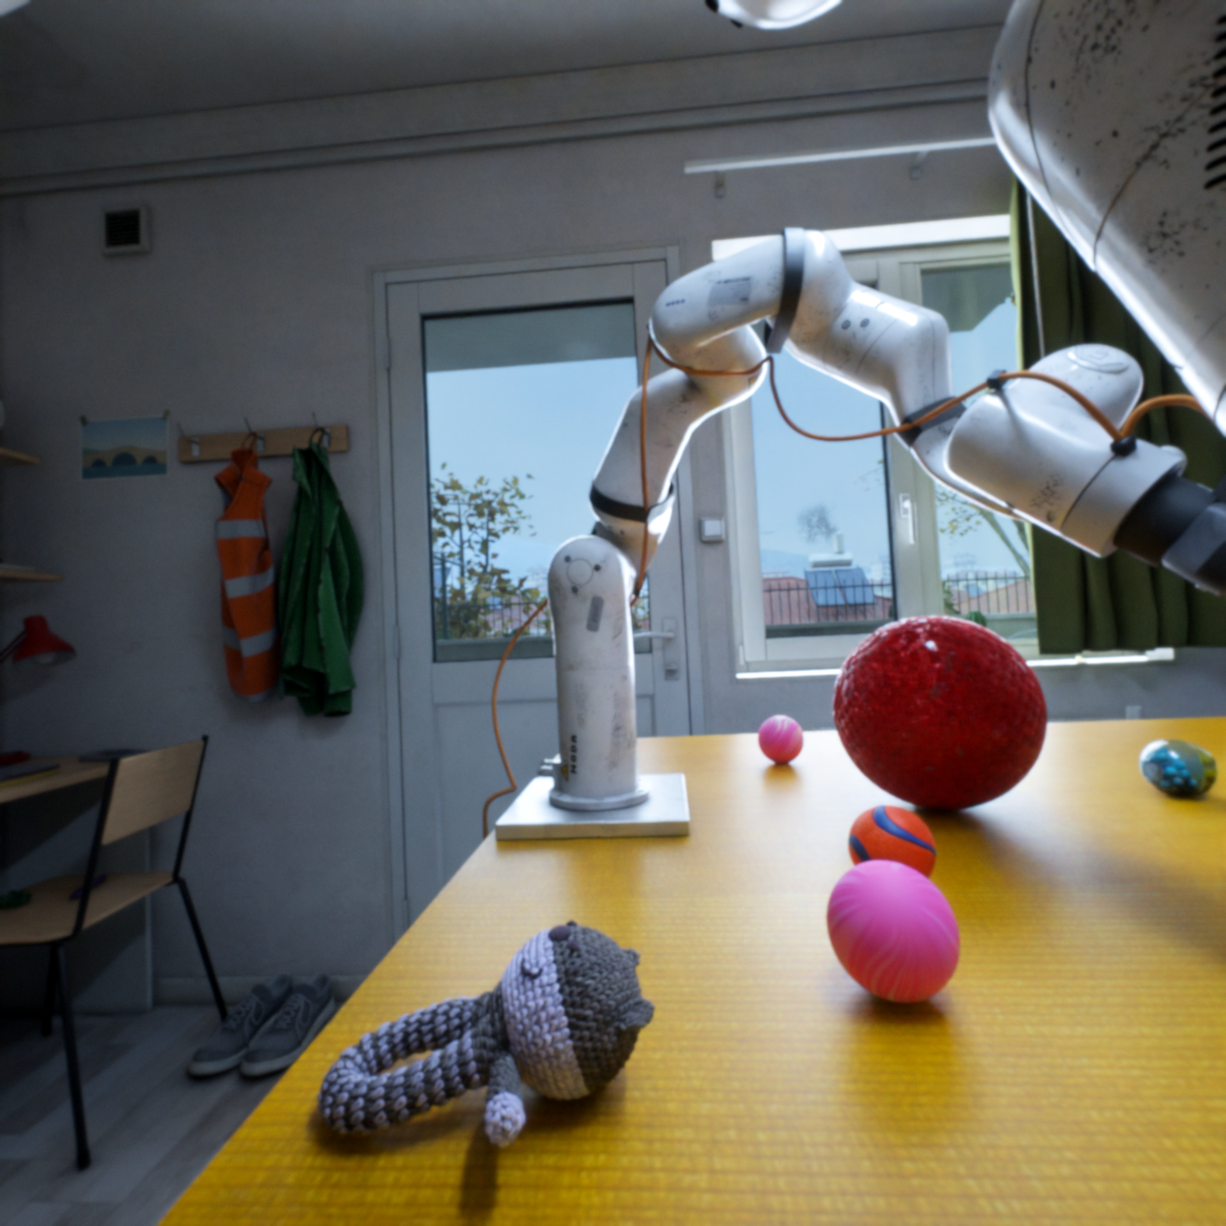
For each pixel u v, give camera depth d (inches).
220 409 77.19
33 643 68.51
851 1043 12.52
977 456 18.23
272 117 75.96
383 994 15.07
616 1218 9.02
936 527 75.62
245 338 77.35
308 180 77.64
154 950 74.93
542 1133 10.63
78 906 59.41
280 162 77.32
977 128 72.32
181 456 76.53
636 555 33.10
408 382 75.78
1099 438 16.42
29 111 74.46
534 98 74.50
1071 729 44.44
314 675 70.96
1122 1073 11.36
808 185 73.38
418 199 76.57
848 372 24.14
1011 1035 12.53
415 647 74.37
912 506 72.63
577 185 75.28
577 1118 10.92
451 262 75.95
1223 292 5.50
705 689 71.79
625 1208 9.17
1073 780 31.09
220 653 75.90
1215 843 22.04
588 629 28.25
